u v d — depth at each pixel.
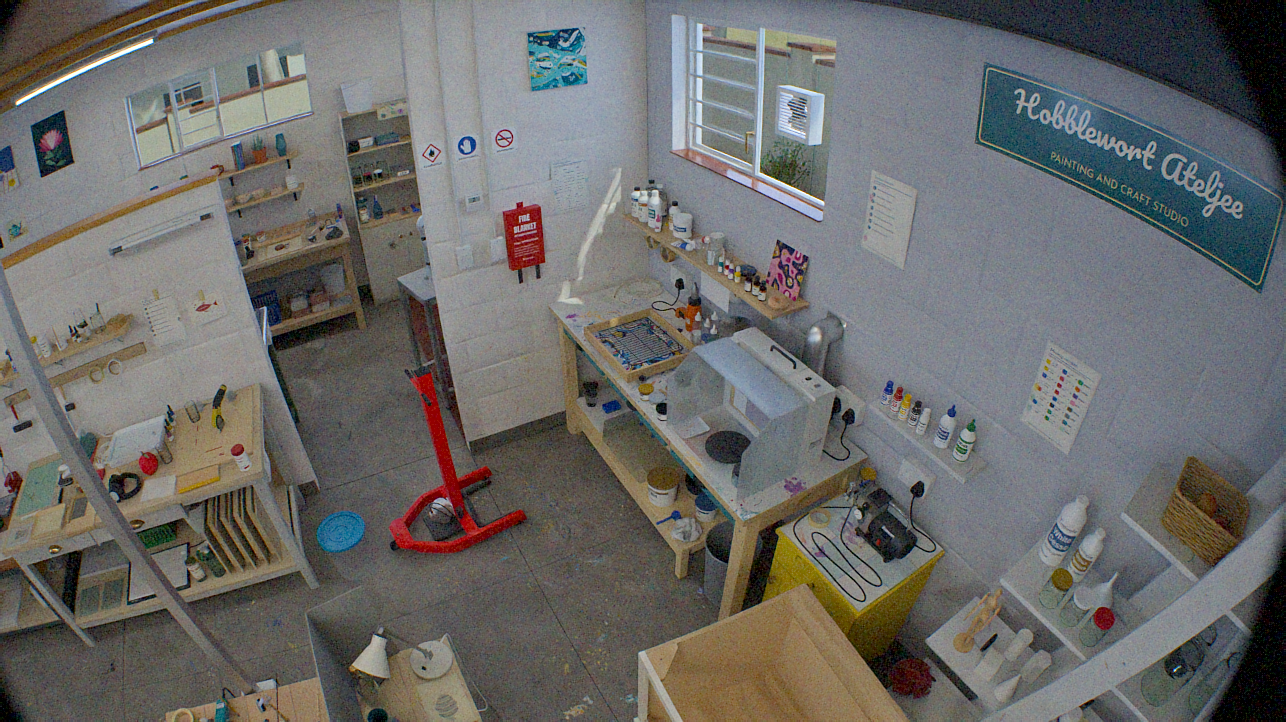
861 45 1.816
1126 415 1.295
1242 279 0.861
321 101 4.543
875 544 2.082
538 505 3.461
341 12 4.220
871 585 1.993
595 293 3.590
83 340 2.237
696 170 2.978
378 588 2.953
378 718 1.532
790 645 2.086
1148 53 0.866
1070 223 1.341
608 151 3.220
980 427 1.843
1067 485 1.533
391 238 5.182
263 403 3.066
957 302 1.815
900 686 1.999
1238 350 0.910
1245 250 0.834
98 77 3.334
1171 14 0.758
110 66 3.353
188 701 2.214
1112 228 1.216
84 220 2.155
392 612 2.833
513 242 3.173
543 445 3.880
